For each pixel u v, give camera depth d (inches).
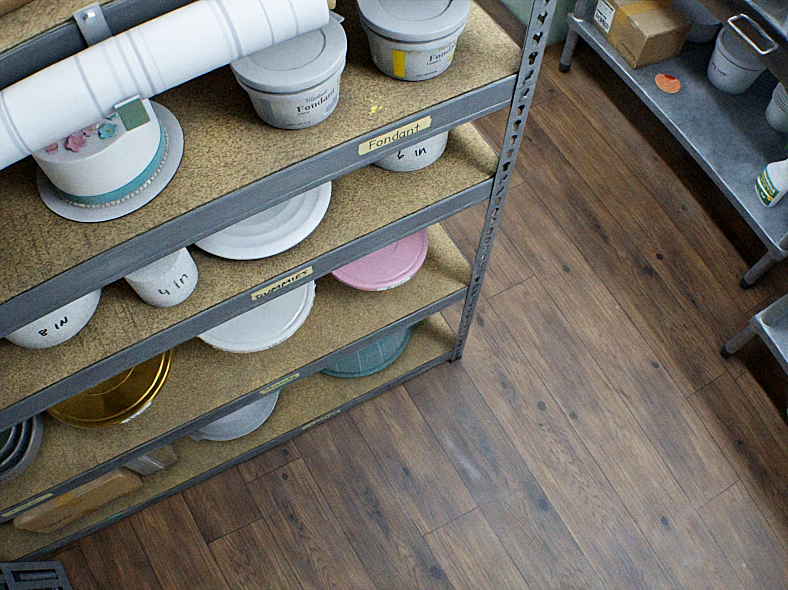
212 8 20.55
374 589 72.04
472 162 45.86
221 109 34.76
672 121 83.21
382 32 31.70
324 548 73.87
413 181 45.23
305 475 77.22
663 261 88.25
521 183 92.94
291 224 42.80
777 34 58.50
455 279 62.19
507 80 35.77
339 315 60.78
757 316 72.37
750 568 71.98
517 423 79.69
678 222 90.68
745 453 77.74
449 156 46.05
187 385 58.13
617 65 87.20
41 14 19.90
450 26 31.52
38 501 55.17
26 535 69.11
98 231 31.86
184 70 20.97
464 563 73.21
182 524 74.69
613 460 77.77
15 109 19.21
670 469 77.19
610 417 79.88
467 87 35.30
